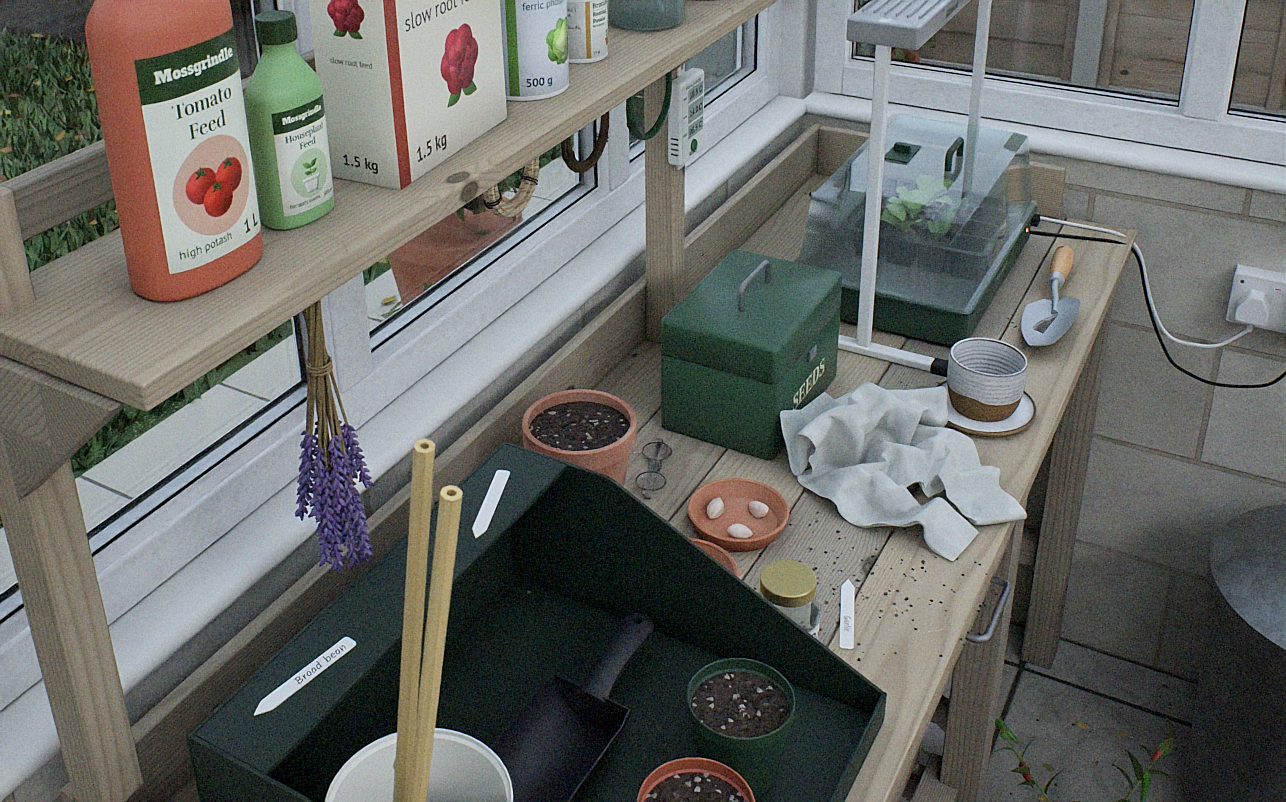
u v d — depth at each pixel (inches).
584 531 50.20
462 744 40.54
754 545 54.09
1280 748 71.50
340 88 38.81
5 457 34.26
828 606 51.33
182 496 48.00
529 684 47.84
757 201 81.38
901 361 67.25
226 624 47.68
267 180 36.27
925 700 46.67
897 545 54.50
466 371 59.87
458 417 59.05
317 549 51.67
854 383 65.95
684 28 53.12
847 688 46.03
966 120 86.18
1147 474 87.06
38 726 41.12
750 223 81.02
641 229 72.83
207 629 46.82
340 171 40.03
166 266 32.72
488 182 40.74
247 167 34.02
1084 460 85.18
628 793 43.19
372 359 56.58
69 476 35.55
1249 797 74.27
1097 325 70.39
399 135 38.69
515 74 45.50
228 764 37.08
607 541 49.74
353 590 43.37
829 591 52.11
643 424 63.45
